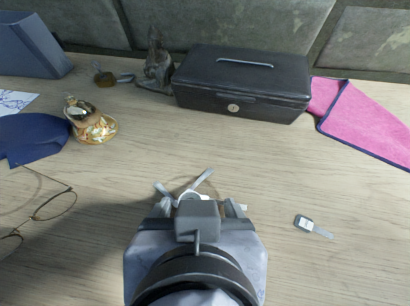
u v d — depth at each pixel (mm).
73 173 292
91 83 439
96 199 266
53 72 428
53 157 310
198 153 317
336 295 202
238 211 196
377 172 296
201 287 84
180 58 503
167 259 104
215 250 108
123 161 306
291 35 400
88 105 291
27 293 202
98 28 462
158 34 347
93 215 253
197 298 75
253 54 367
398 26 356
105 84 422
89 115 291
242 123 361
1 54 398
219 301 75
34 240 234
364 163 306
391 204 264
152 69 389
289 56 363
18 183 281
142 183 282
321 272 215
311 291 204
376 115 365
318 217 253
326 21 373
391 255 226
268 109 327
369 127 348
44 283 207
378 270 216
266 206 262
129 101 399
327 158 312
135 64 492
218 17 394
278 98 302
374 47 395
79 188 277
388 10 341
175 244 120
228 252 116
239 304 85
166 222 151
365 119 361
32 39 371
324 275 213
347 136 336
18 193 271
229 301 79
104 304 197
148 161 306
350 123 351
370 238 237
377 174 294
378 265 219
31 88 425
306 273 214
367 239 236
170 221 153
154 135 341
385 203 265
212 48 381
